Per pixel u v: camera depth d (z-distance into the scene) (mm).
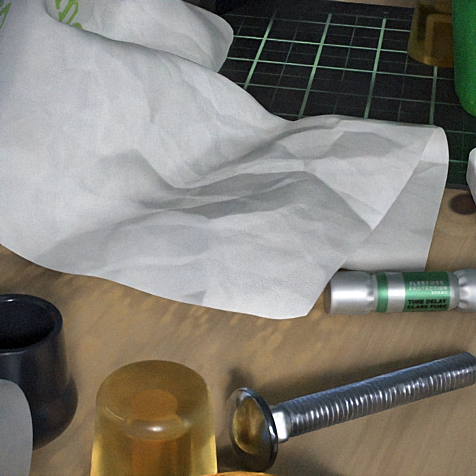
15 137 428
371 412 347
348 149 440
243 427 325
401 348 382
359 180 427
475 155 460
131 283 395
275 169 435
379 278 391
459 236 440
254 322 391
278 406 330
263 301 378
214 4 587
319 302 402
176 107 460
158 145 453
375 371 372
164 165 450
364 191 423
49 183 425
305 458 338
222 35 539
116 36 507
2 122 431
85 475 330
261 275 384
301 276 383
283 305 375
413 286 390
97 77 439
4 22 453
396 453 341
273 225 403
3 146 428
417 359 378
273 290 379
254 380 366
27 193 423
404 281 390
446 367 358
